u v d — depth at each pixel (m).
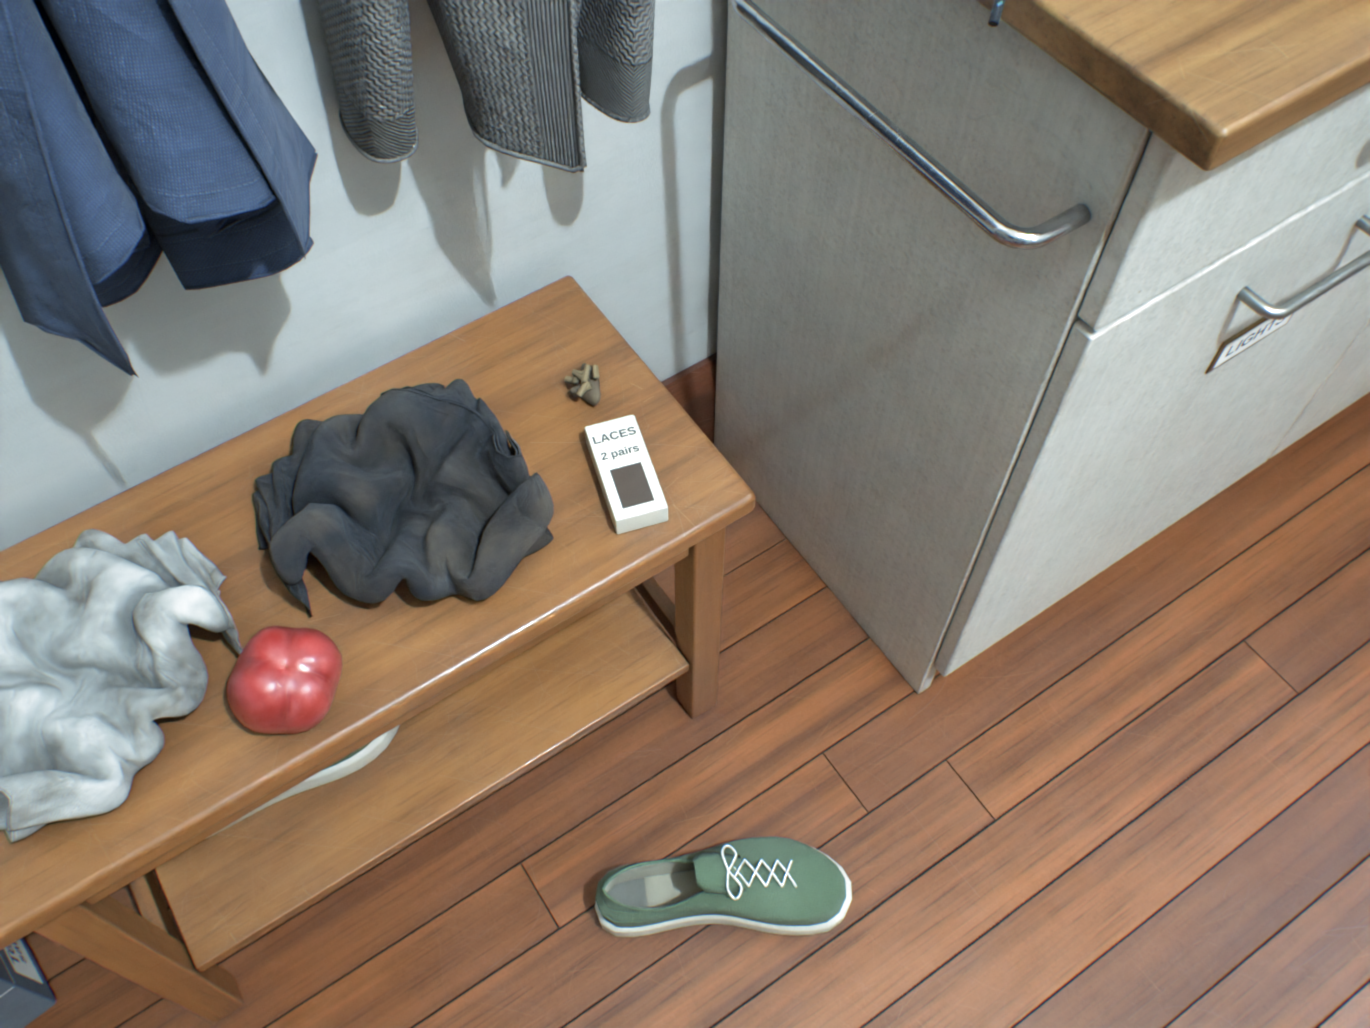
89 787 0.828
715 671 1.294
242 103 0.659
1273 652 1.401
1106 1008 1.194
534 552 0.961
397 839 1.154
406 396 0.977
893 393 1.092
